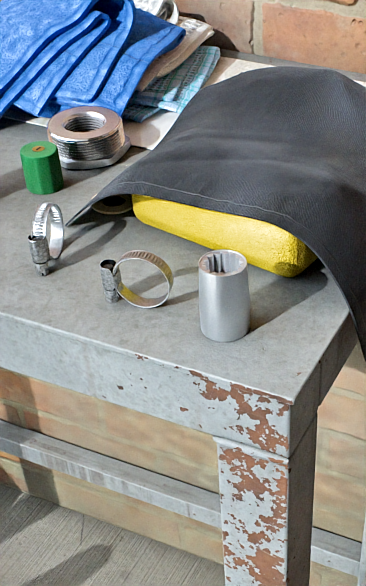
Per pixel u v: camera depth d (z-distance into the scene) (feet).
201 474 4.323
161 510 4.672
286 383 1.625
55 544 4.866
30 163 2.074
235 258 1.665
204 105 2.265
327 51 2.690
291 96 2.185
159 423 4.202
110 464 4.489
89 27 2.386
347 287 1.791
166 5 2.697
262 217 1.769
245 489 1.840
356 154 2.108
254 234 1.819
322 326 1.752
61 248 1.943
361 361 3.430
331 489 3.993
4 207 2.083
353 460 3.809
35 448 4.569
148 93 2.452
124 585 4.668
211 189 1.851
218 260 1.678
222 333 1.698
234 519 1.925
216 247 1.911
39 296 1.820
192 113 2.289
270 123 2.119
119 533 4.926
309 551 2.135
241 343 1.711
